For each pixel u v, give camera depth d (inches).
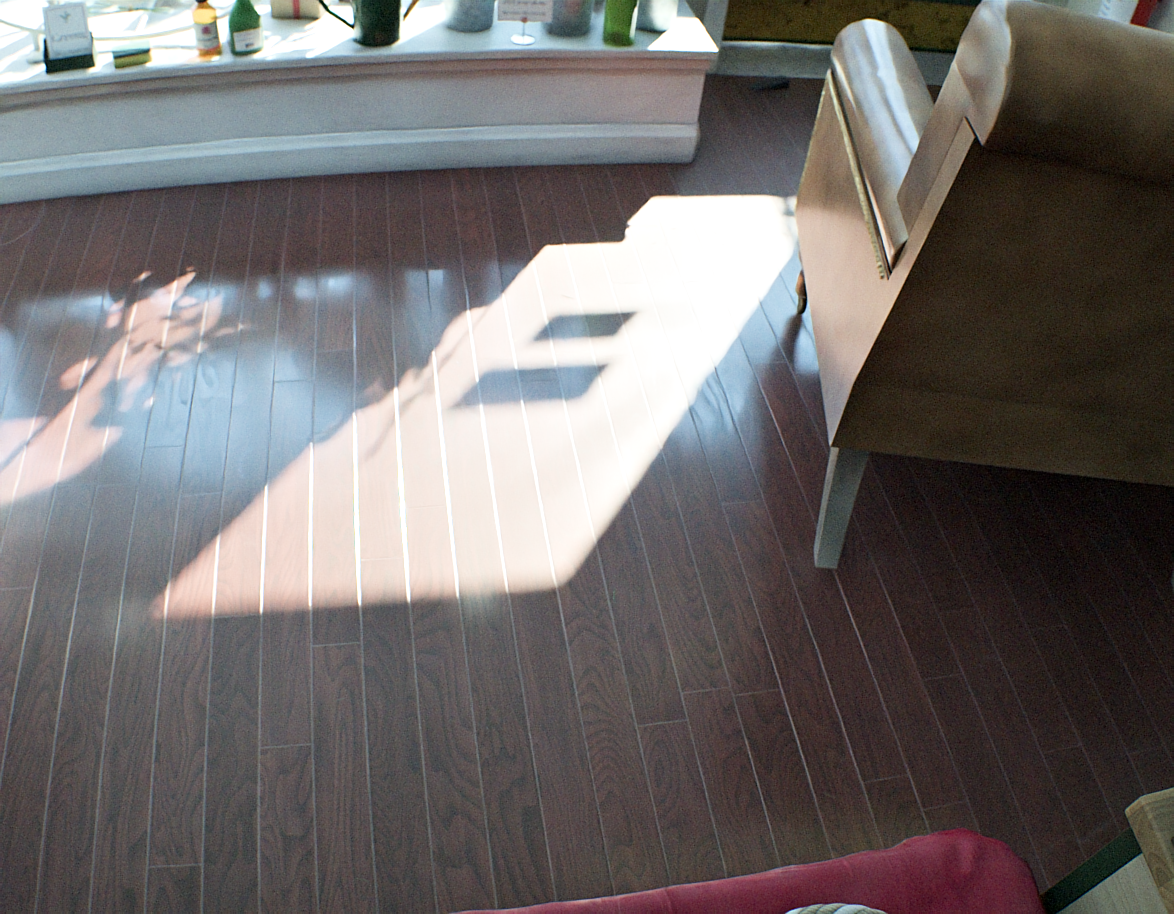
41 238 86.03
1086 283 48.44
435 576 64.36
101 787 52.58
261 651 59.58
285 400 73.93
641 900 23.06
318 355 77.46
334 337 78.99
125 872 49.49
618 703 59.18
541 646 61.46
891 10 120.98
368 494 68.48
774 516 69.80
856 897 23.27
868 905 23.07
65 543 63.58
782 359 81.08
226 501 67.11
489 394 75.83
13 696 55.68
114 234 86.85
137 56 82.65
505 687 59.36
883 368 57.02
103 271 83.12
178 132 88.90
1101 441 60.41
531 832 53.37
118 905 48.22
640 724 58.34
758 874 23.87
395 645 60.70
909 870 23.69
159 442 70.24
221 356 76.70
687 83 94.36
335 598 62.62
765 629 63.43
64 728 54.72
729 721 58.84
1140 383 55.37
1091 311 50.31
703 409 76.43
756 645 62.58
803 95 114.14
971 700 60.70
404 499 68.42
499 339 80.11
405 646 60.71
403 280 84.41
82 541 63.82
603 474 71.27
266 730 56.09
